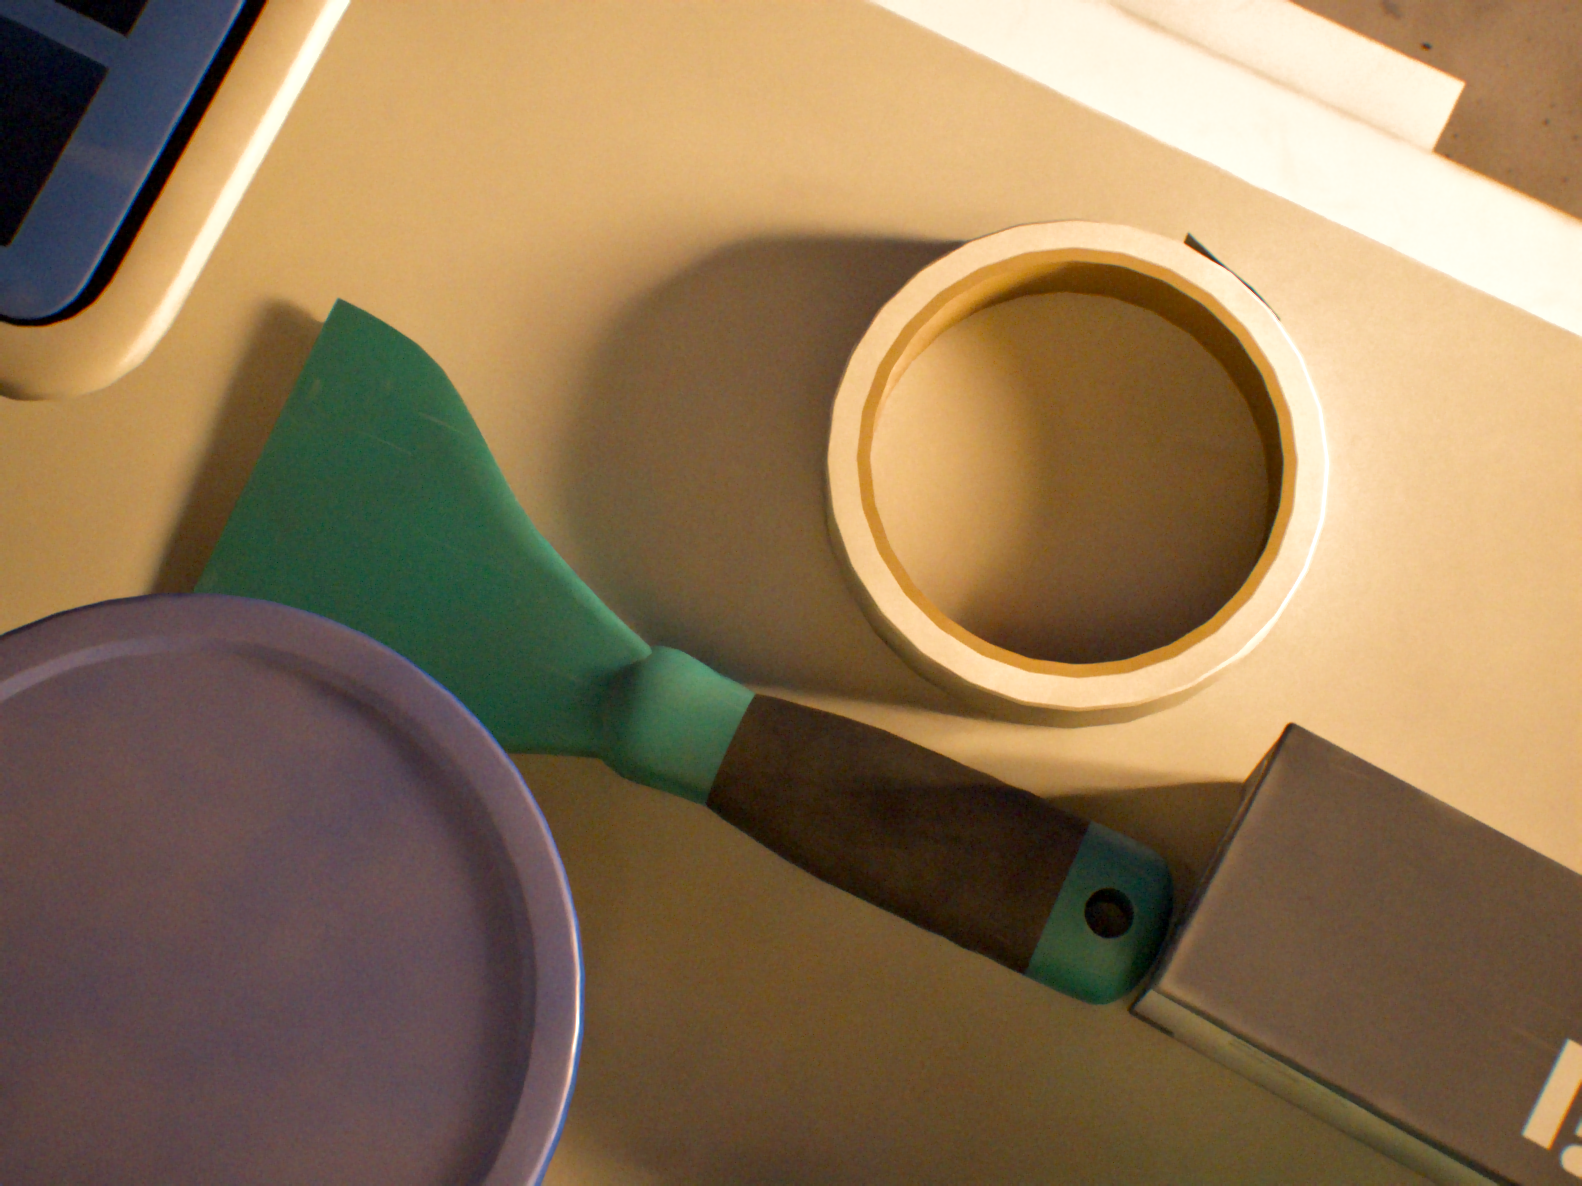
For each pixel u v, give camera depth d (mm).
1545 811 651
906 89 681
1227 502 663
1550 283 1354
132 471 663
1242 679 656
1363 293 673
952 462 665
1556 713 655
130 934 530
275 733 537
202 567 659
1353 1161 637
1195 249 660
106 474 663
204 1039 527
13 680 537
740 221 675
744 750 635
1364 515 663
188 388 666
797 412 667
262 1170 523
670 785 638
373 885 532
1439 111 1385
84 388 634
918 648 638
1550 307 1352
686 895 646
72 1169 522
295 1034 527
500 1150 522
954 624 638
